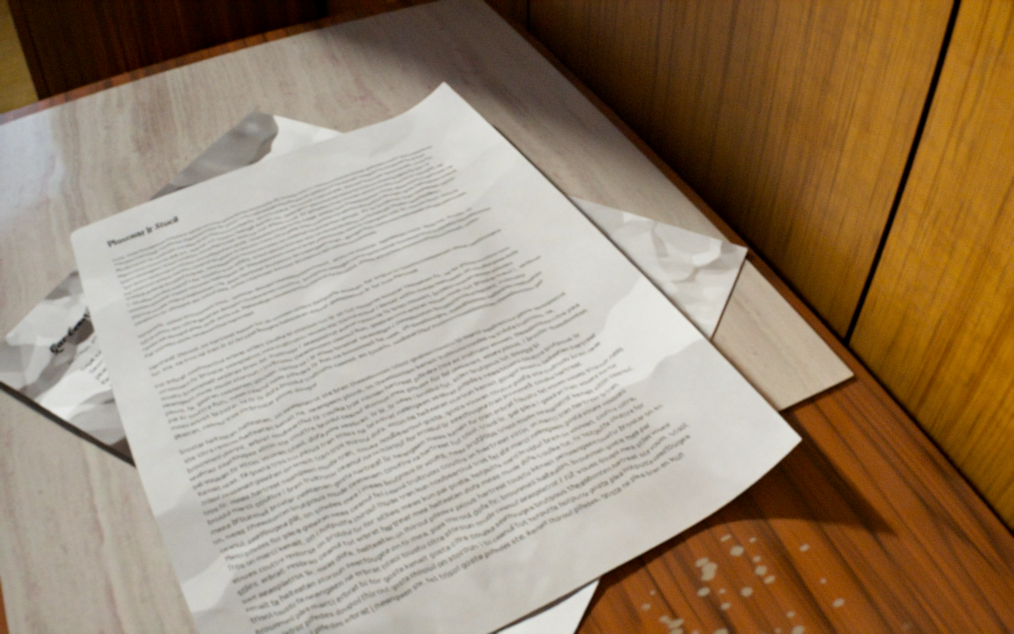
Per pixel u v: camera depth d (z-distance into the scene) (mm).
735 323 374
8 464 319
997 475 320
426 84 507
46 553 292
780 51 368
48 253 408
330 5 1109
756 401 323
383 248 405
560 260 392
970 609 277
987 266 297
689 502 312
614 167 450
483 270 395
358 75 515
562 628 279
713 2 398
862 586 287
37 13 942
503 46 538
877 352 372
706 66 422
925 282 331
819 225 384
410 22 562
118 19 1000
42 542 295
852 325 386
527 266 395
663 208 427
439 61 525
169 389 347
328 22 568
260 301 382
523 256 399
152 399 342
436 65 522
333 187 438
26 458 322
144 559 293
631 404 342
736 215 442
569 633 278
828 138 359
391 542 300
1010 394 303
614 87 514
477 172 438
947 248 314
